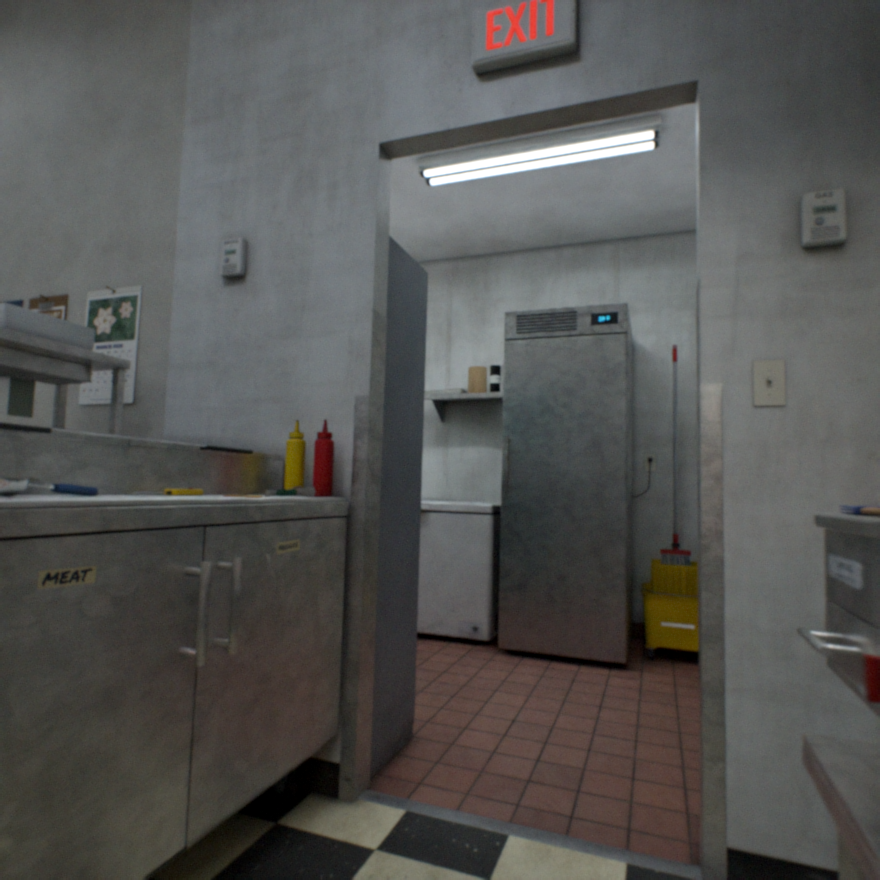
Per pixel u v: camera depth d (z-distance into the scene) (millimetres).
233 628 1240
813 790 1354
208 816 1249
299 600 1568
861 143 1432
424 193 3528
